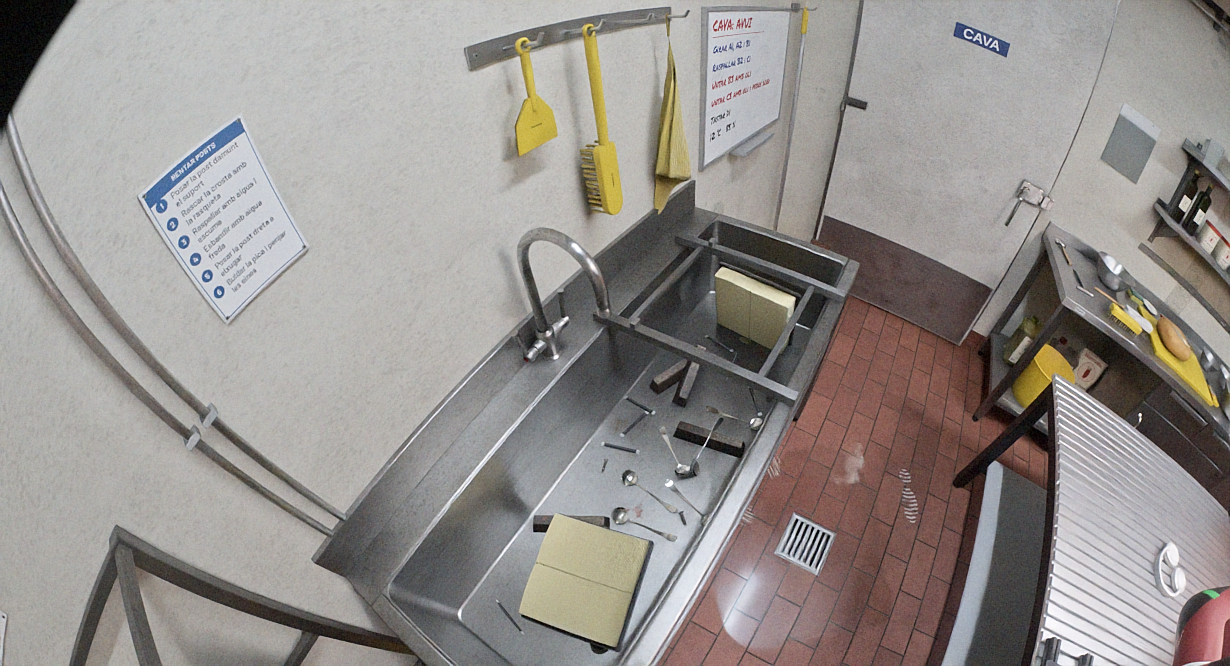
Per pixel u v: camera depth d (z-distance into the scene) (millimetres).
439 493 783
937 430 1832
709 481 1120
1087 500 802
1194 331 1015
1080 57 676
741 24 967
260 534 488
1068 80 792
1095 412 958
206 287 300
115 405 219
